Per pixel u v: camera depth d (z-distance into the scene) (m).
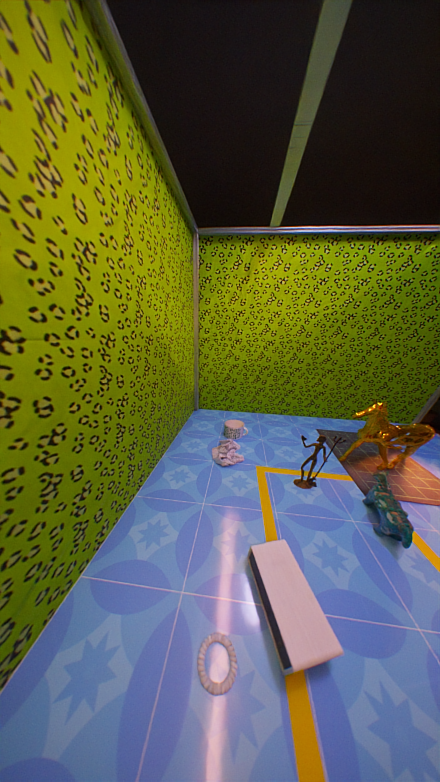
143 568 0.354
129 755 0.196
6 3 0.164
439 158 1.136
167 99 0.906
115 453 0.400
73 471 0.296
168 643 0.268
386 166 1.201
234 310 0.858
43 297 0.222
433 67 0.768
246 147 1.117
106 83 0.271
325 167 1.224
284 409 1.094
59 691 0.229
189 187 1.432
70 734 0.205
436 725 0.218
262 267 0.766
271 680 0.242
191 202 1.590
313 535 0.427
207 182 1.379
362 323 0.829
